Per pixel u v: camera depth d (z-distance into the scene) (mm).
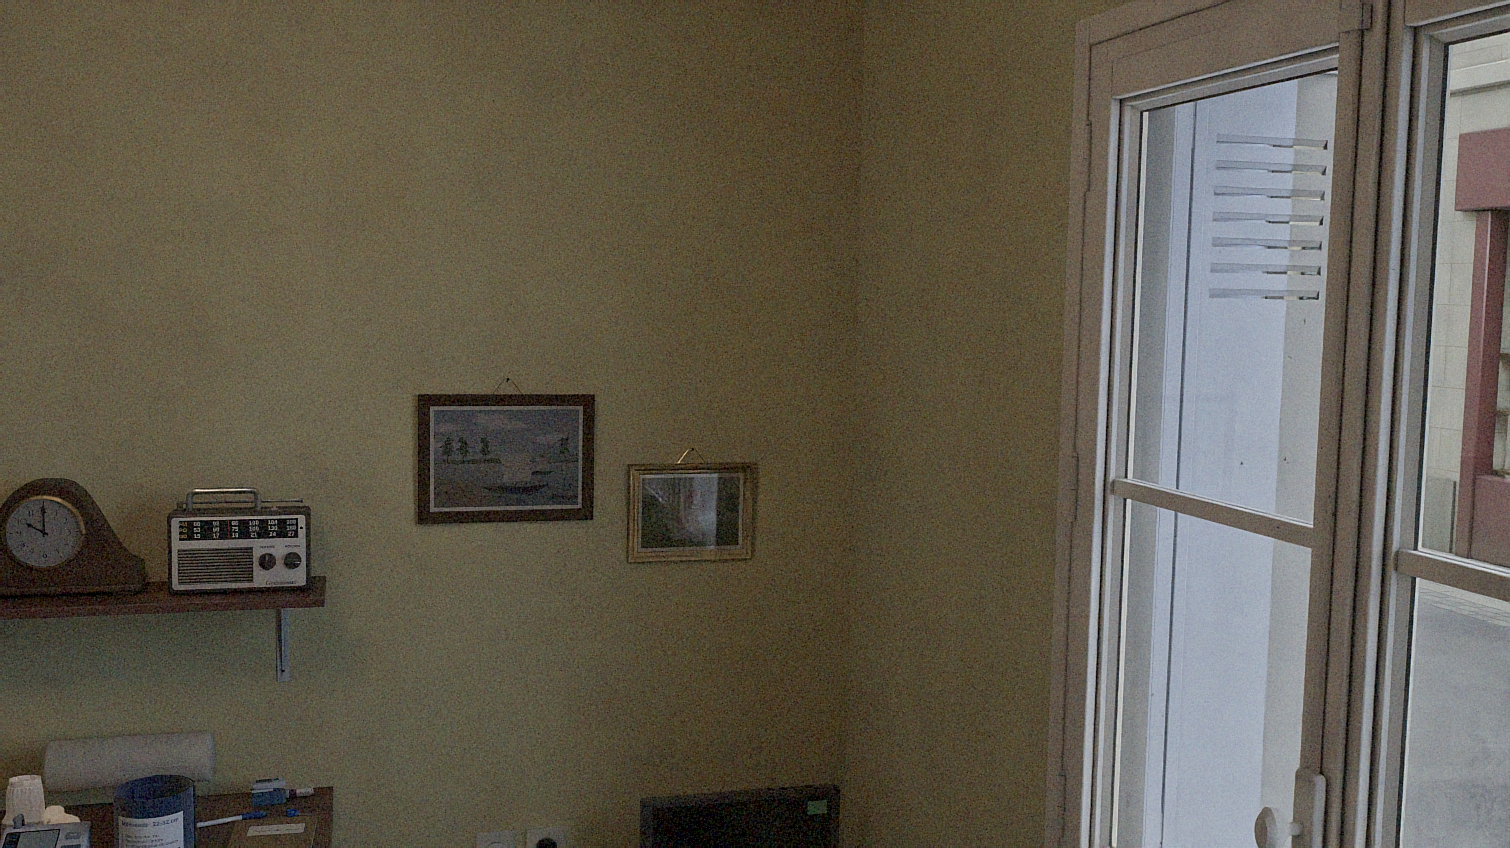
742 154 2844
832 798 2799
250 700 2683
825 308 2921
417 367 2710
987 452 2343
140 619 2616
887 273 2774
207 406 2614
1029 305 2195
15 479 2537
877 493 2834
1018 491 2235
